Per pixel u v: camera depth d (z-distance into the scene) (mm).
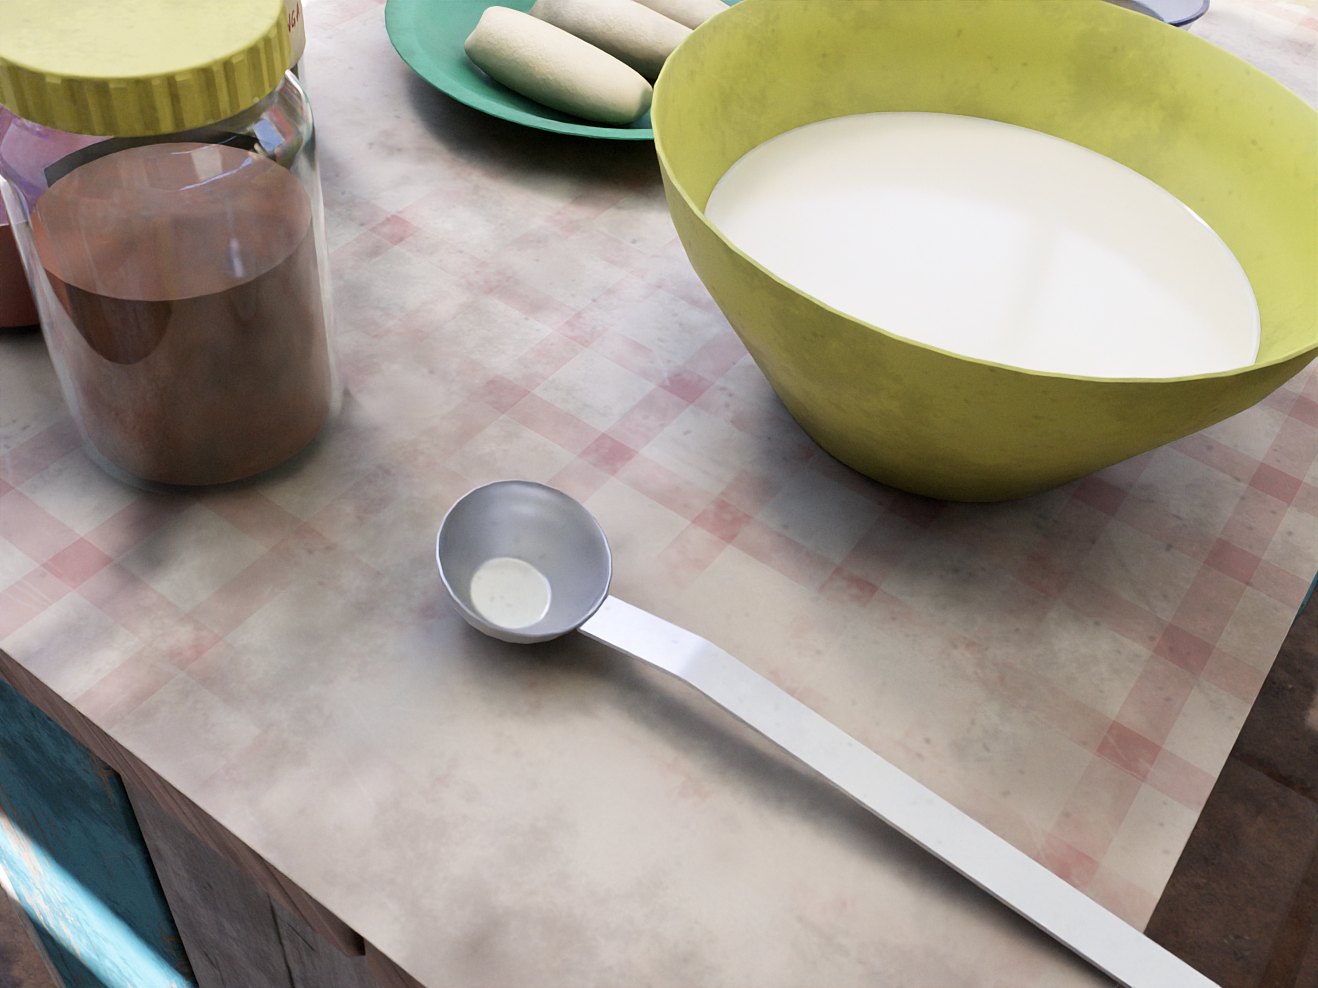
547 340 477
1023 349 405
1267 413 481
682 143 433
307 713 361
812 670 385
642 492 428
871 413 370
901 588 409
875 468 422
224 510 409
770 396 465
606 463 436
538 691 372
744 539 418
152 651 371
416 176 541
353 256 501
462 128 568
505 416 448
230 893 457
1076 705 383
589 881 333
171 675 366
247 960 497
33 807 569
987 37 488
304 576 393
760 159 467
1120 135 482
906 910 335
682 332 486
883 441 390
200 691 363
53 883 641
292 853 332
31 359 448
